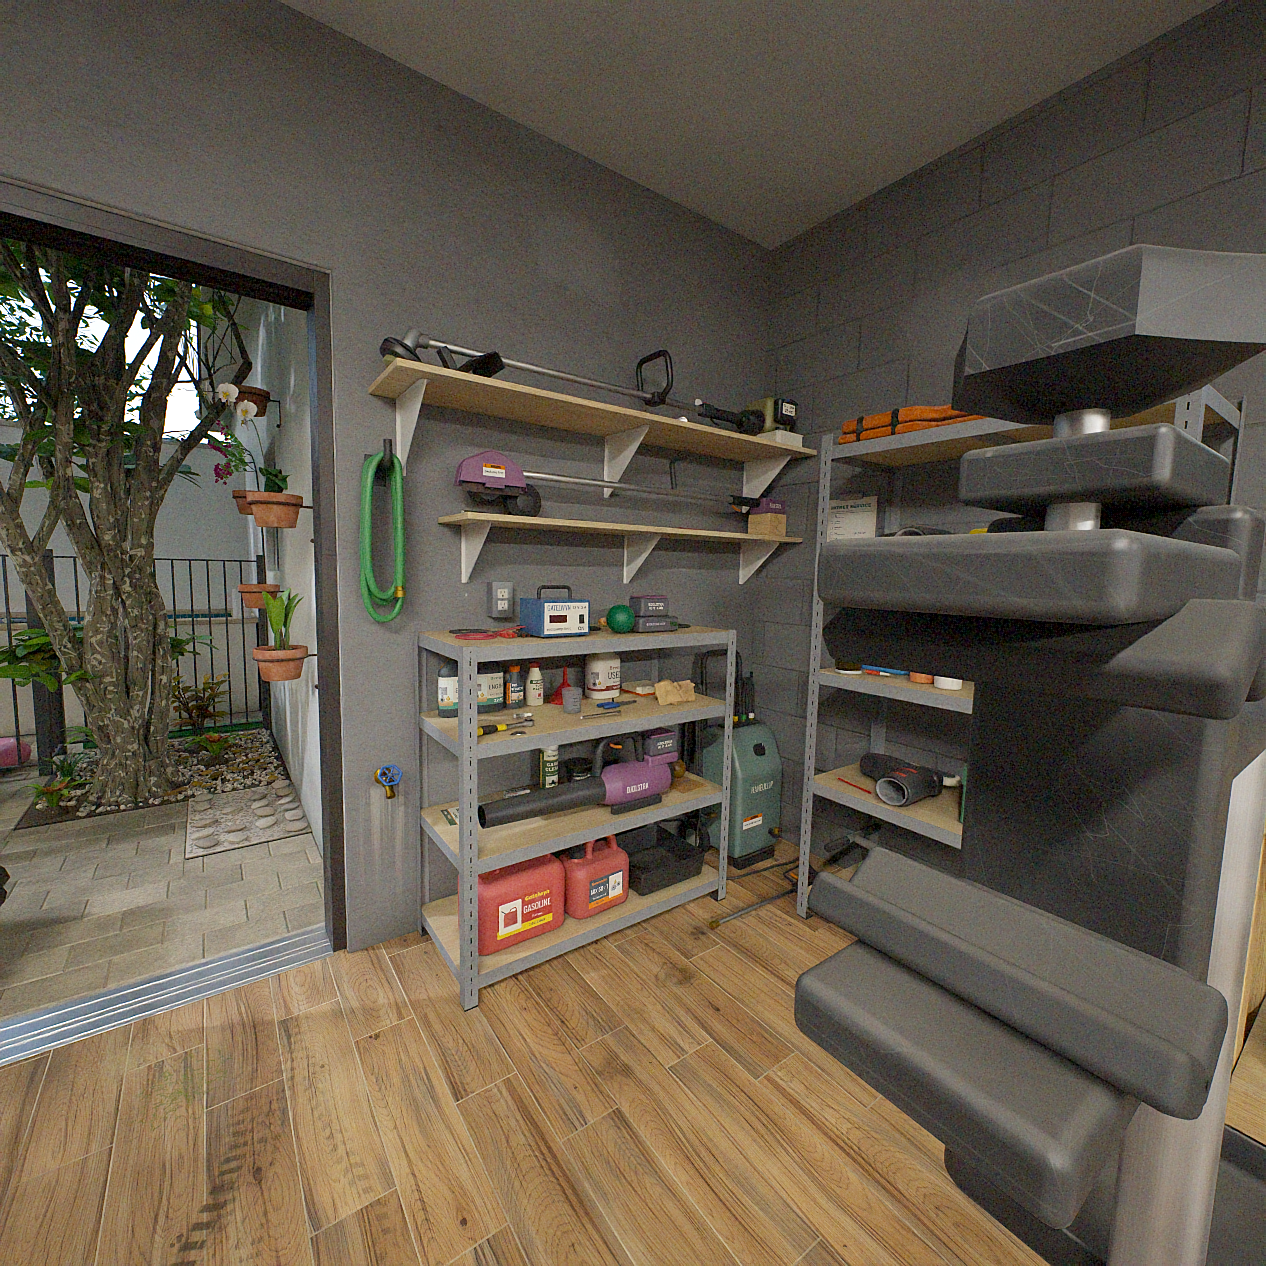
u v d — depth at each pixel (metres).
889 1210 1.107
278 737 3.795
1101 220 1.643
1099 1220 0.420
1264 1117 1.133
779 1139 1.242
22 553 2.434
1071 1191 0.102
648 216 2.196
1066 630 0.118
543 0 1.471
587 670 2.112
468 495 1.892
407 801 1.868
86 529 2.554
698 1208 1.105
